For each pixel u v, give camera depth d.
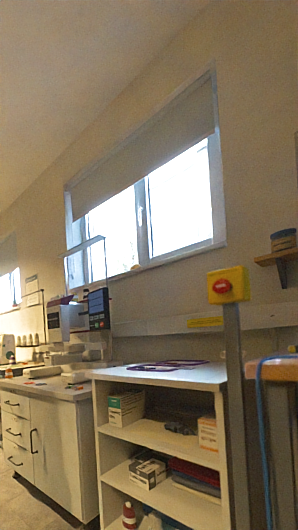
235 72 1.095
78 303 1.550
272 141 1.009
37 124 1.755
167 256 1.540
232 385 0.641
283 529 0.577
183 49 1.260
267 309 1.010
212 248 1.172
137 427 1.020
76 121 1.750
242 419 0.627
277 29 0.982
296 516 0.569
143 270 1.469
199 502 0.852
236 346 0.630
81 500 1.082
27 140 1.887
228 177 1.133
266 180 1.029
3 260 3.035
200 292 1.248
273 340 1.009
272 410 0.583
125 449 1.177
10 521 1.257
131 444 1.211
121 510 1.138
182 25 1.244
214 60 1.160
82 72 1.433
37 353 1.625
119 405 1.030
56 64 1.384
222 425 0.683
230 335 0.639
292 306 0.951
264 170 1.032
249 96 1.060
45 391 1.219
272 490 0.590
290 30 0.954
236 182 1.110
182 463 0.932
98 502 1.148
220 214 1.306
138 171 1.545
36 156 2.053
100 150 1.710
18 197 2.596
